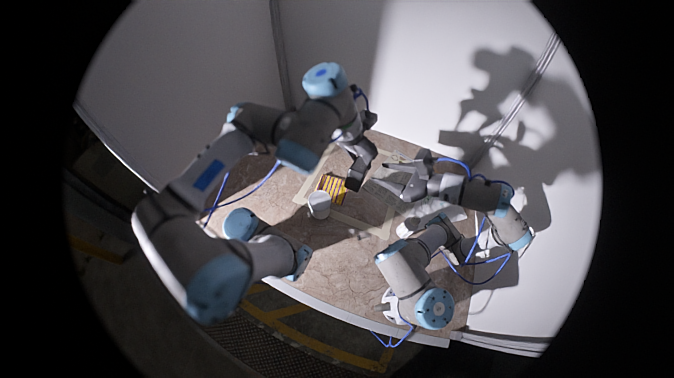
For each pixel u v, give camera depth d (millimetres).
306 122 204
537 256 225
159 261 104
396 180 671
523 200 334
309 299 431
